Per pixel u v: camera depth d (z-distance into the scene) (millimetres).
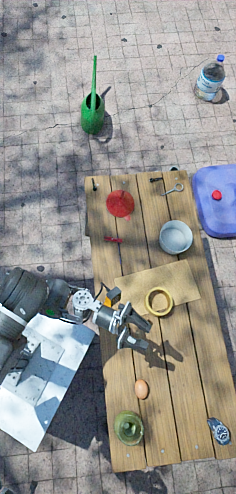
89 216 1591
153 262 1519
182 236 1562
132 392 1332
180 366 1369
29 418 1454
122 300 1454
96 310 1063
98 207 1609
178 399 1326
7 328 891
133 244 1547
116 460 1251
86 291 1110
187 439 1279
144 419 1300
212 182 2265
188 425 1296
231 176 2282
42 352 1539
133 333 1410
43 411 1465
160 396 1329
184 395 1332
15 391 1486
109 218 1590
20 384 1491
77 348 1557
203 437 1282
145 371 1360
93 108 2276
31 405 1463
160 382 1347
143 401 1322
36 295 925
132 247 1542
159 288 1428
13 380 1489
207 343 1402
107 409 1309
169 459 1256
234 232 2177
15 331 903
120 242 1547
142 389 1298
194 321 1432
